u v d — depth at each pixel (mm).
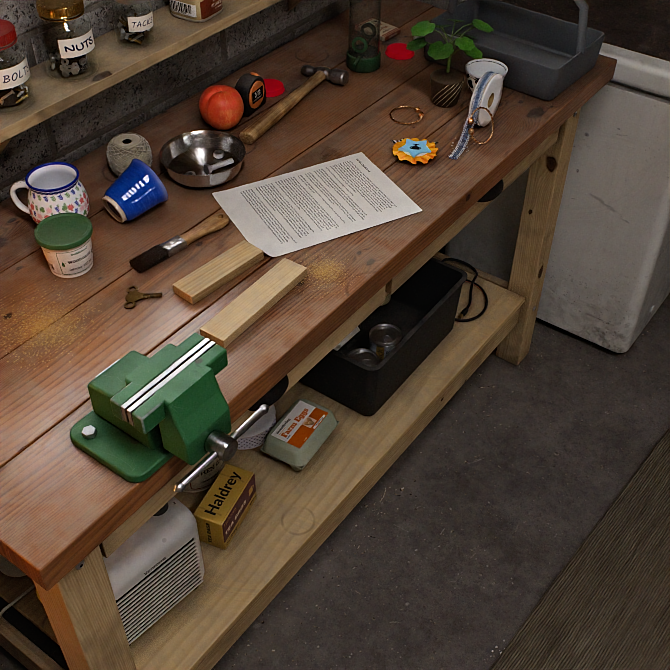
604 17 2157
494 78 1660
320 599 1952
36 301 1329
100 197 1529
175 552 1546
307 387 2080
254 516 1814
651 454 2247
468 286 2355
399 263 1441
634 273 2293
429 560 2027
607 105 2081
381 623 1911
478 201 1741
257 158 1624
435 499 2151
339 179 1575
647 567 2011
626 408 2374
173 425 1029
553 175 2068
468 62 1776
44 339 1268
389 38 1988
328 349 1488
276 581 1757
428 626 1907
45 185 1459
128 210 1439
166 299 1334
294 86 1827
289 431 1888
